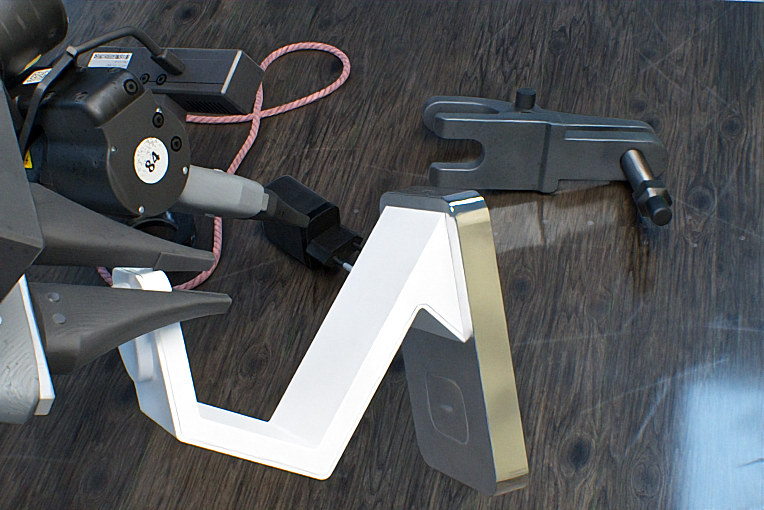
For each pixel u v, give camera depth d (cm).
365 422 86.8
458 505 81.8
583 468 83.3
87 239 53.6
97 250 53.8
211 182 81.5
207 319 94.2
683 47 114.3
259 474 84.2
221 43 118.3
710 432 84.8
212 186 81.5
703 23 116.7
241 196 81.6
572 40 115.9
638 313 92.4
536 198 101.5
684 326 91.3
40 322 49.4
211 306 54.4
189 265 56.0
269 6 122.2
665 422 85.5
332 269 97.1
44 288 50.5
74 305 50.4
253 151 107.3
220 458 85.3
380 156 106.0
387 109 110.3
